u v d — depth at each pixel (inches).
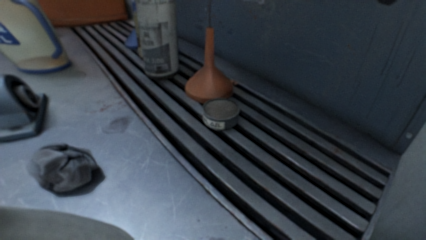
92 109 17.11
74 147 11.45
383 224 24.67
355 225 12.58
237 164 15.29
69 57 24.49
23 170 11.48
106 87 20.16
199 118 21.50
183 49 30.43
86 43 33.55
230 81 22.71
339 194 14.60
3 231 2.05
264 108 21.24
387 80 16.89
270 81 25.61
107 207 10.73
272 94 23.53
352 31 17.03
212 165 14.84
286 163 18.58
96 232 3.16
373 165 17.51
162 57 21.15
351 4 16.00
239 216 12.15
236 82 24.27
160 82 22.56
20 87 13.78
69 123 15.24
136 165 13.54
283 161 18.71
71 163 10.52
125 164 13.39
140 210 11.12
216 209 12.25
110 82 21.02
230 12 24.81
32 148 12.80
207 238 10.74
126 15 45.24
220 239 10.83
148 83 21.88
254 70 26.51
